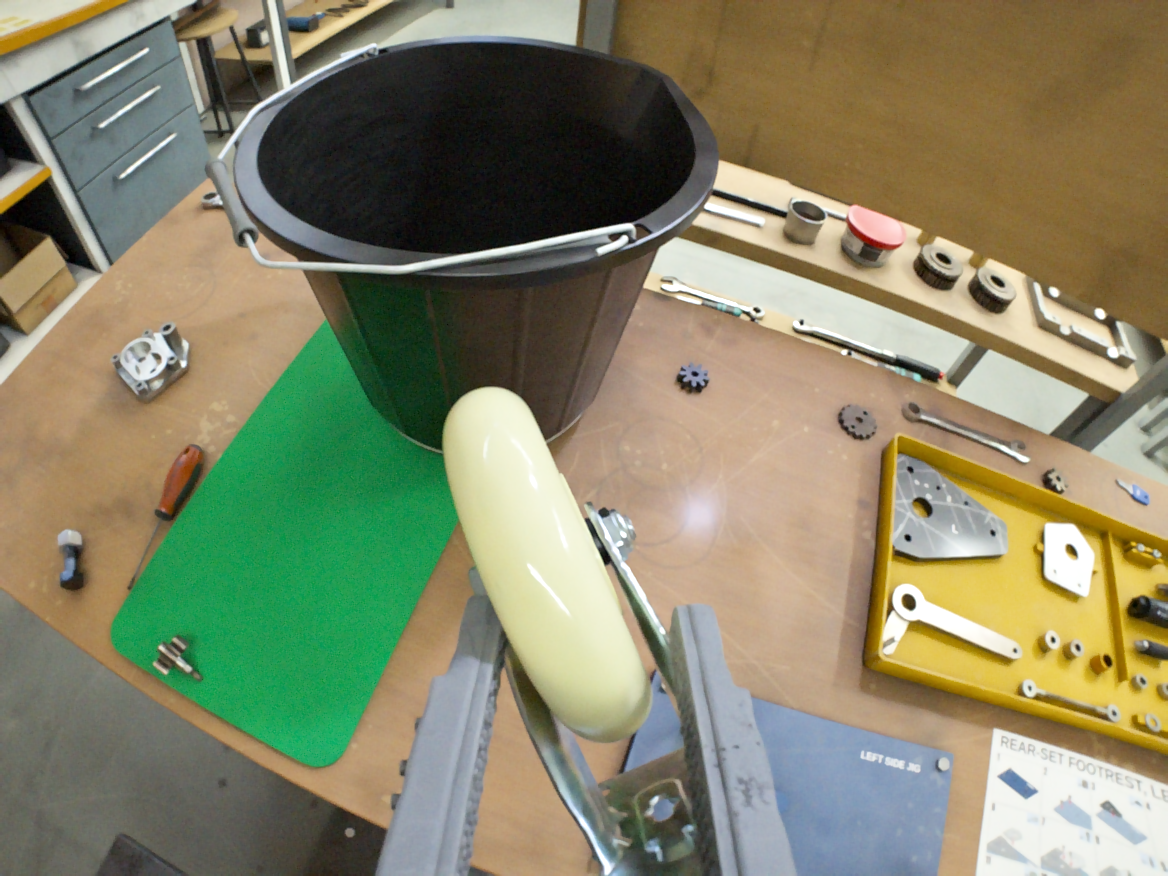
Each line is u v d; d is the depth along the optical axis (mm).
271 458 543
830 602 507
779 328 1379
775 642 485
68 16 1263
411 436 528
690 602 500
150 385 571
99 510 500
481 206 601
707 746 125
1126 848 386
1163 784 415
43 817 1012
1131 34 425
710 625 163
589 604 149
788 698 459
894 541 528
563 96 506
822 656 479
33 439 534
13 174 1397
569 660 148
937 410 640
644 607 185
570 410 520
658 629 183
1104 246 570
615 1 576
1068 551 544
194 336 624
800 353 669
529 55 488
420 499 532
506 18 3413
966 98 526
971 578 522
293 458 544
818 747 426
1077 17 430
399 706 437
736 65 602
